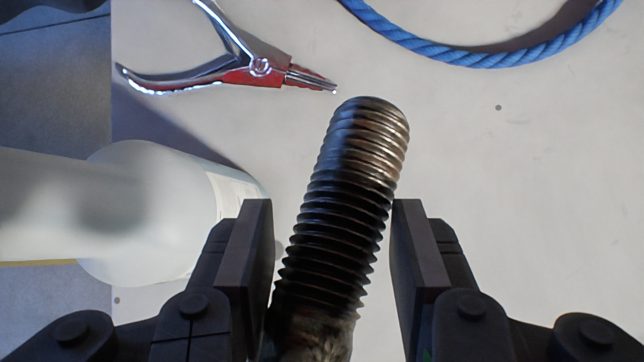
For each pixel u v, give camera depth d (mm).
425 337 83
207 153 319
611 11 261
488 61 273
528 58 269
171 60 332
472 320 74
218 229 108
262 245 102
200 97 324
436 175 283
